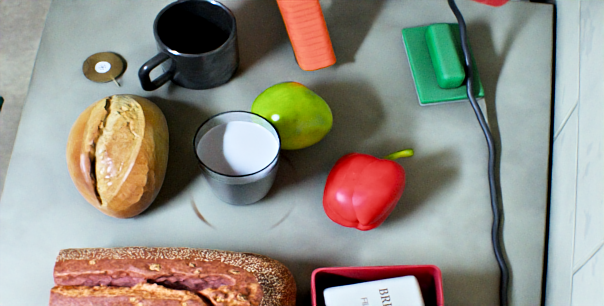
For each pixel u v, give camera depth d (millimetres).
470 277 1206
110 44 1314
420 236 1224
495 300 1196
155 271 1105
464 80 1279
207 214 1232
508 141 1269
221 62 1236
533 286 1202
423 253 1216
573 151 1158
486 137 1261
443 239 1223
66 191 1241
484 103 1288
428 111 1283
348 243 1220
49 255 1211
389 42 1318
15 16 2347
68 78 1296
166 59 1222
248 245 1218
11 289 1195
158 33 1229
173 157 1258
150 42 1315
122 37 1318
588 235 1041
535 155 1263
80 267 1113
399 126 1275
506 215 1234
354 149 1264
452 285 1202
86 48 1312
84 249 1136
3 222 1225
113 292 1100
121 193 1182
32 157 1256
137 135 1184
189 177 1249
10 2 2361
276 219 1230
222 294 1094
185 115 1279
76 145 1188
